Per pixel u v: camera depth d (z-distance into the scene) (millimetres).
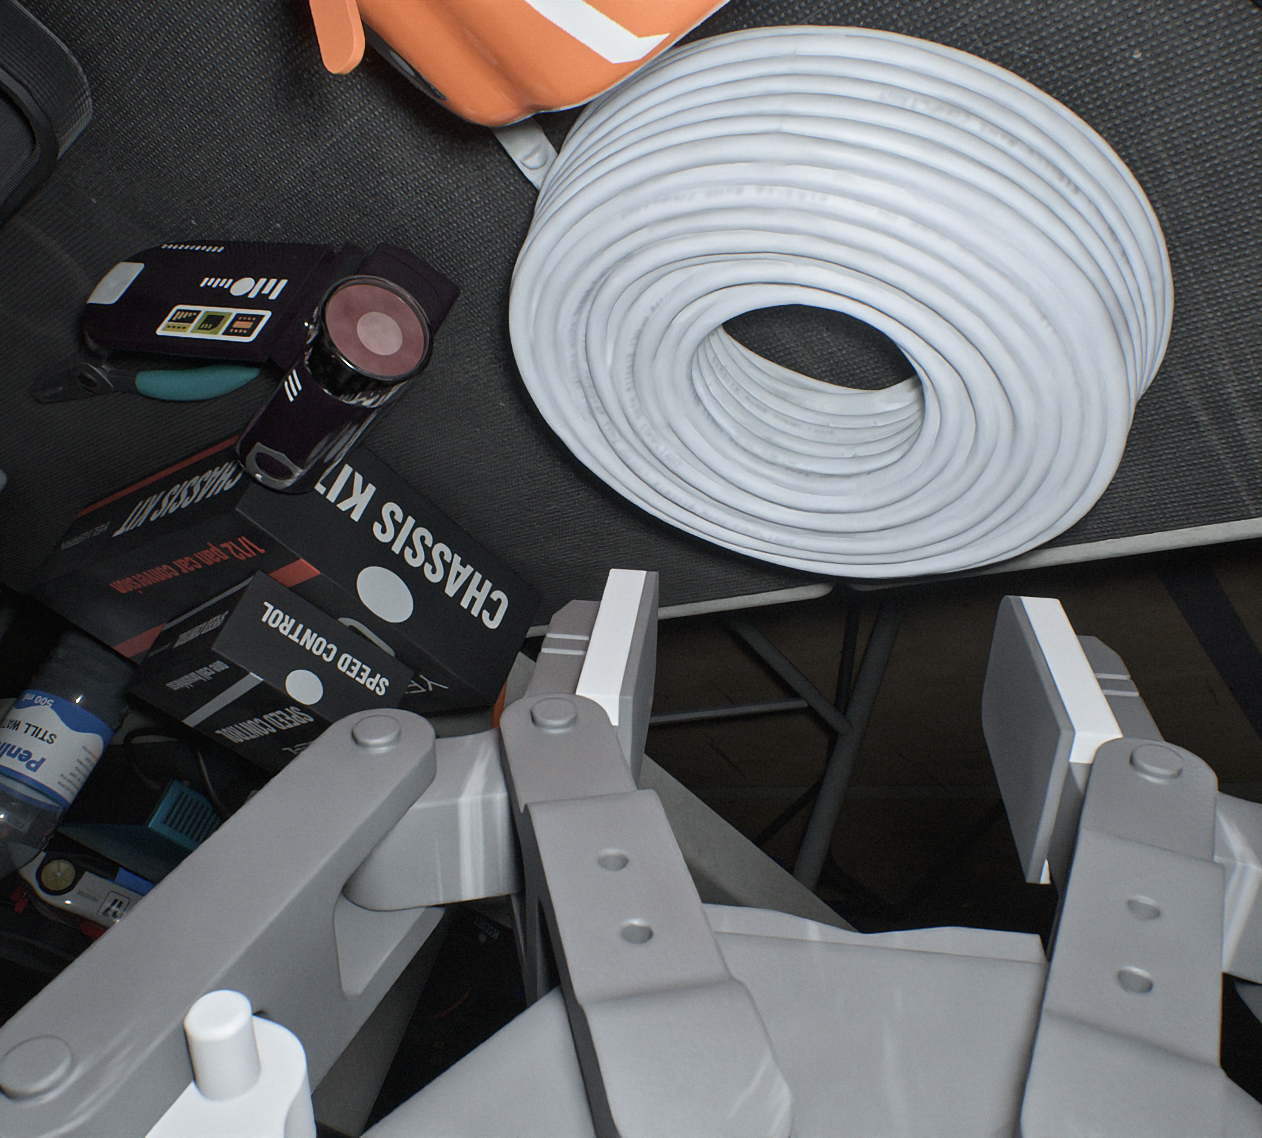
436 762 129
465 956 1274
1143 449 365
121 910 1399
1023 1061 91
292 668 502
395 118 354
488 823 128
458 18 207
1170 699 1780
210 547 502
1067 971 92
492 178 361
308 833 112
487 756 133
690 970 91
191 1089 95
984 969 100
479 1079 89
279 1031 100
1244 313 313
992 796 2231
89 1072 87
